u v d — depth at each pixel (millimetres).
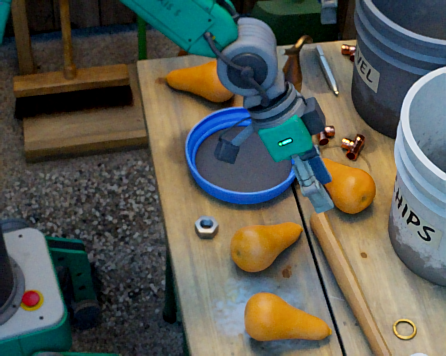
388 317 1390
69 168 2425
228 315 1337
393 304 1405
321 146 1564
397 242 1441
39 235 1806
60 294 1751
